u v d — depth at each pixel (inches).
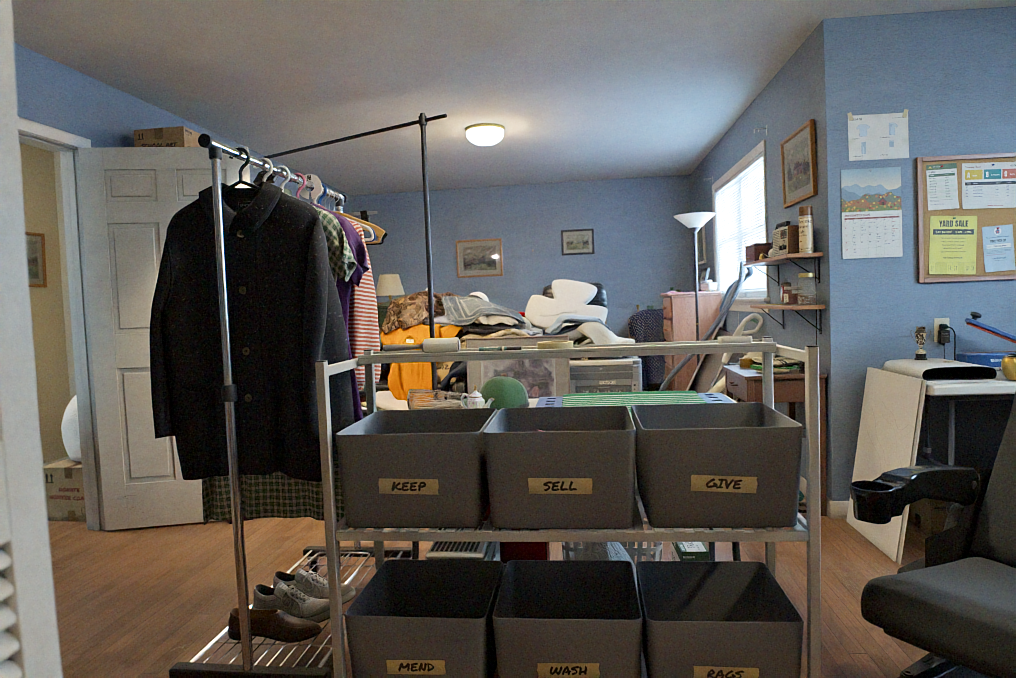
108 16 108.70
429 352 76.35
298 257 72.39
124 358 134.00
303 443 73.39
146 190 133.62
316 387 71.89
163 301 73.45
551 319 195.59
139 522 135.86
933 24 119.57
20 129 117.25
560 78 150.49
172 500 136.98
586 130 197.89
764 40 131.71
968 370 111.31
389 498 66.01
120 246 133.10
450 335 169.09
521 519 64.51
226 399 68.93
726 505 62.16
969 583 58.21
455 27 120.29
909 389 105.76
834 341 124.85
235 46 124.14
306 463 73.50
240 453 74.73
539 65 141.62
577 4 112.77
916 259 122.26
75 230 132.86
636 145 219.84
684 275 278.61
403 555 104.90
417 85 151.30
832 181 123.29
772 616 71.79
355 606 70.33
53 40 116.74
